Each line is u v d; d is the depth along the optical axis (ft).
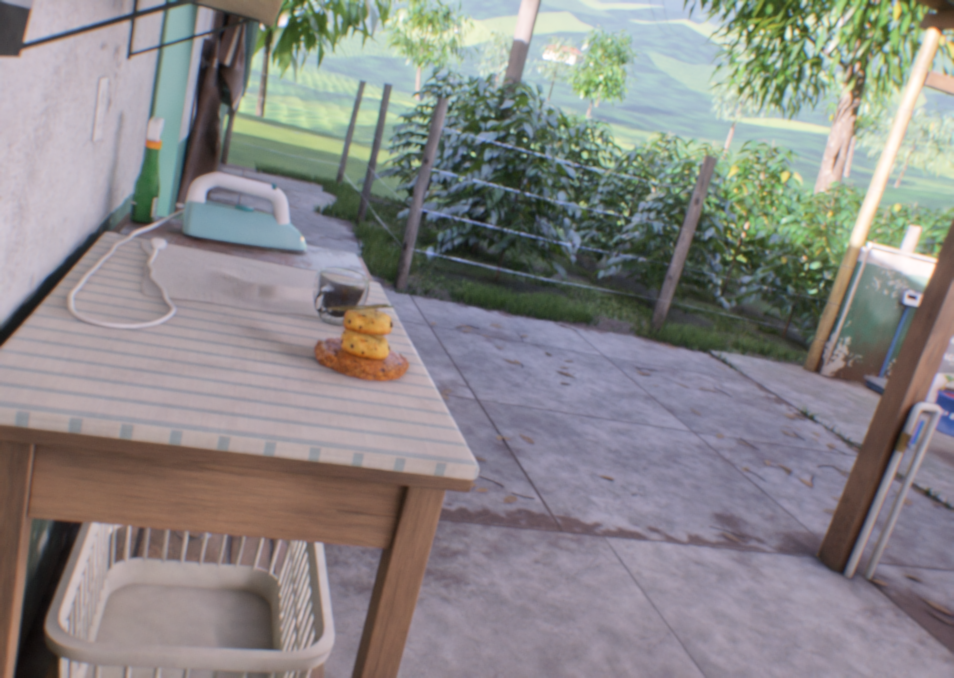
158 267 4.863
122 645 3.595
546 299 20.896
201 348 3.756
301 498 3.277
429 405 3.785
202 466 3.134
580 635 7.385
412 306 17.688
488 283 22.381
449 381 13.405
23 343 3.303
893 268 21.202
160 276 4.693
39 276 4.136
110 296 4.145
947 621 9.475
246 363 3.715
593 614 7.772
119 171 6.265
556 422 12.779
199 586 5.477
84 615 4.356
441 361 14.357
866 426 17.474
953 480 15.169
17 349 3.231
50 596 6.142
